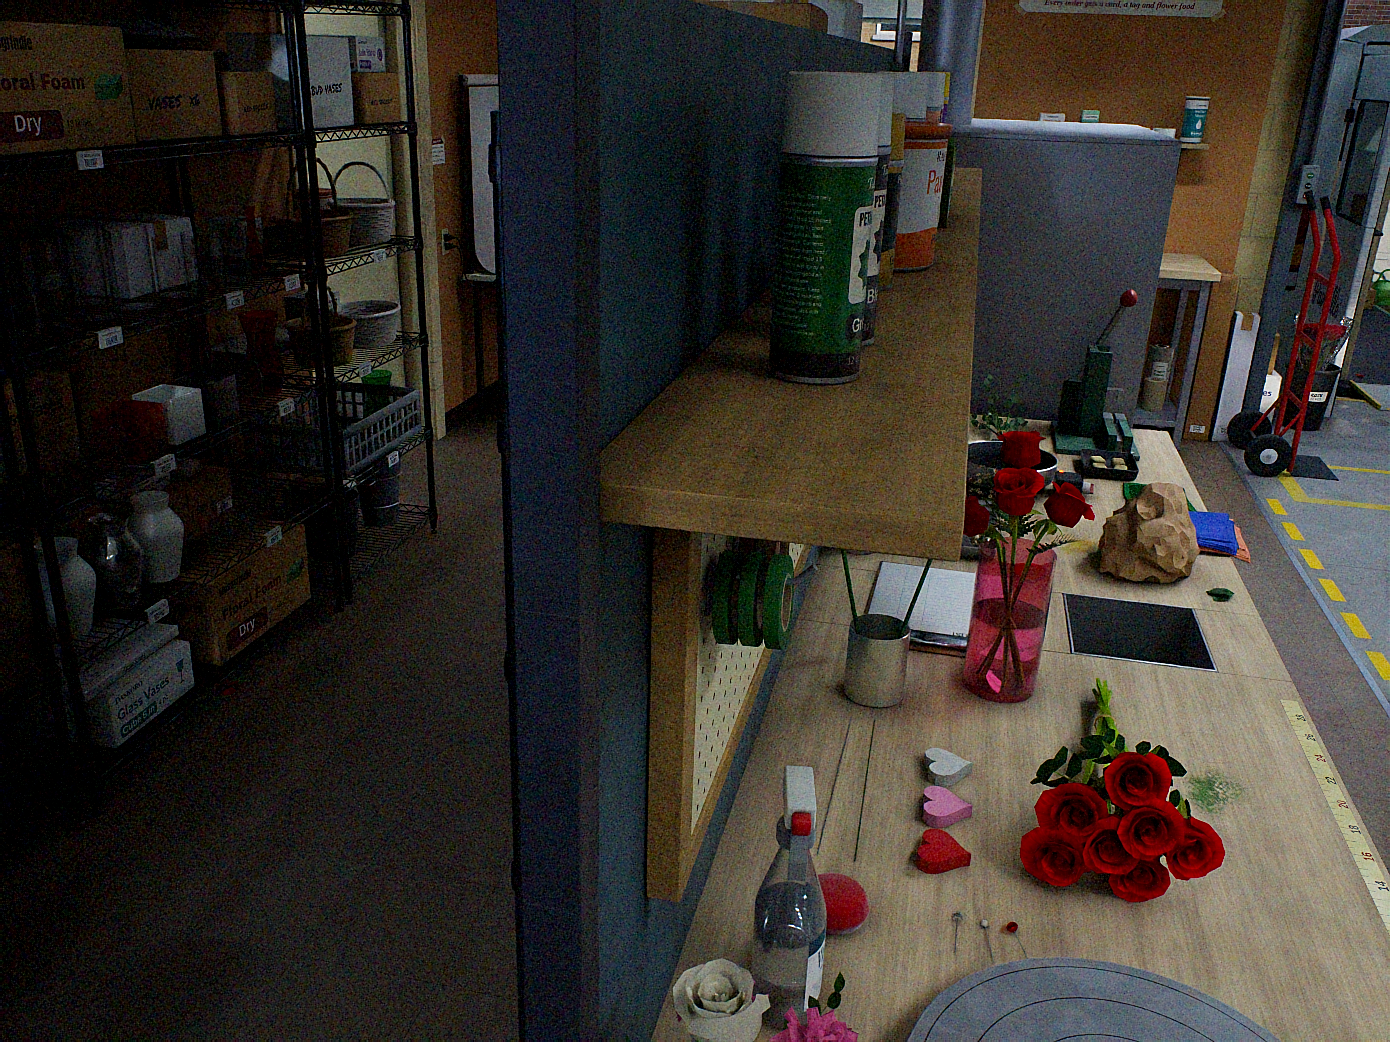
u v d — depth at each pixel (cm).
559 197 52.4
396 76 386.2
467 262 548.9
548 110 51.2
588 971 69.8
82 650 300.1
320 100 347.5
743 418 72.9
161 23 288.6
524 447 57.1
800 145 76.1
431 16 508.6
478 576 415.3
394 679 345.3
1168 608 188.2
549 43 50.2
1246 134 556.0
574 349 54.8
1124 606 189.7
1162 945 114.6
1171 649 190.4
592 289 55.9
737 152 95.1
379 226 391.3
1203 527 214.0
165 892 255.5
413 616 384.3
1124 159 268.7
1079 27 556.3
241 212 391.7
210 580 312.6
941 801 133.3
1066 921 117.4
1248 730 152.9
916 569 197.9
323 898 255.2
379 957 239.0
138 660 299.6
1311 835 132.0
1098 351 263.5
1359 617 404.9
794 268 78.8
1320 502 514.3
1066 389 275.5
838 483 62.0
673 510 60.7
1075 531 217.7
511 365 55.8
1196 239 576.9
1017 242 280.3
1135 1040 96.6
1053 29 559.0
